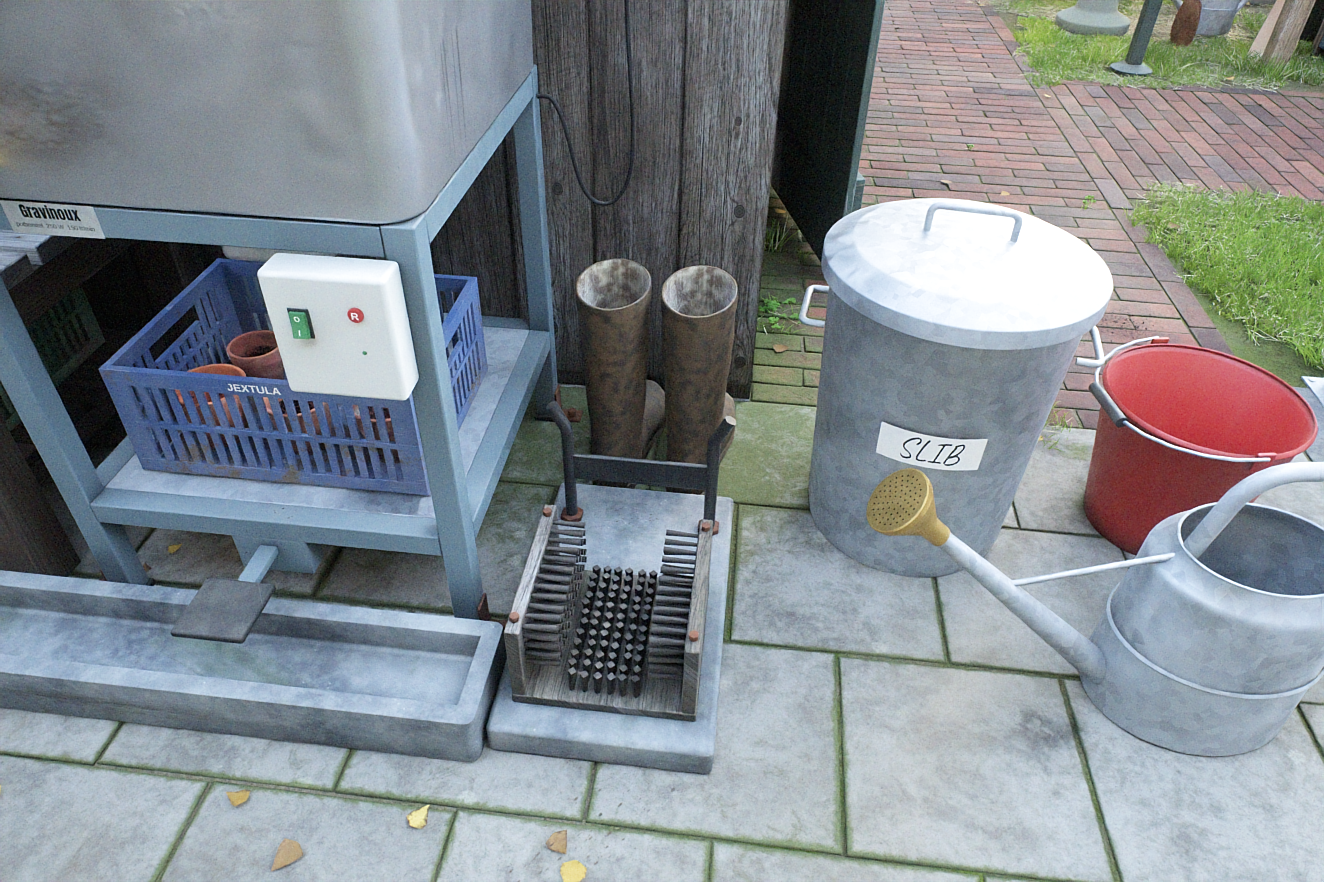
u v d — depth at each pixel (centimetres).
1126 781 110.9
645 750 108.3
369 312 88.7
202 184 86.9
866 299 111.4
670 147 142.9
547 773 110.3
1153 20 327.7
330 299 88.3
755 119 138.8
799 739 114.6
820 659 124.5
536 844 103.4
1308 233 231.4
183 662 117.8
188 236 91.0
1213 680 105.6
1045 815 107.2
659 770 110.9
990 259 113.0
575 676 110.5
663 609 107.7
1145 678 110.7
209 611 108.5
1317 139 287.6
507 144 145.8
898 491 99.3
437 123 90.3
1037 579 107.0
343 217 87.4
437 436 103.7
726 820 106.0
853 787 109.7
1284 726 117.5
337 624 118.0
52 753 111.3
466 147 100.5
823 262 120.8
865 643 126.9
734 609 131.4
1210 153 276.3
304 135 82.4
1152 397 147.2
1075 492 152.6
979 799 108.7
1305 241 226.2
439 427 102.9
